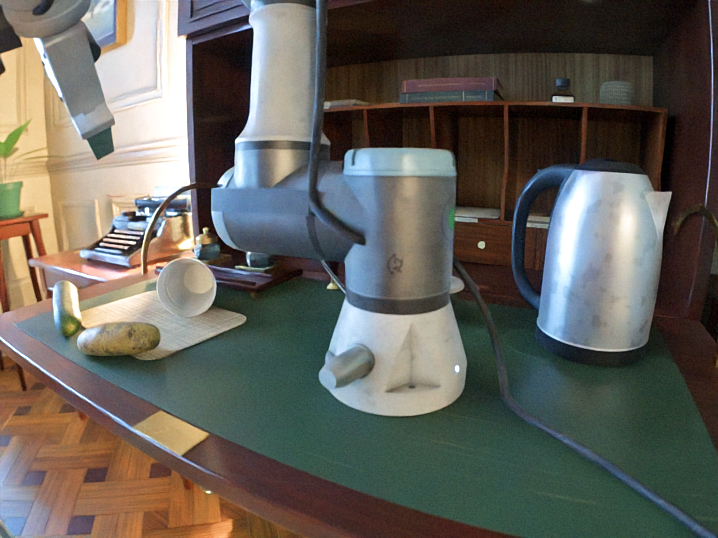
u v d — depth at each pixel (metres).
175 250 1.208
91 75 0.273
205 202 0.880
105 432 1.366
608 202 0.352
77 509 0.982
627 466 0.238
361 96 1.051
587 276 0.370
